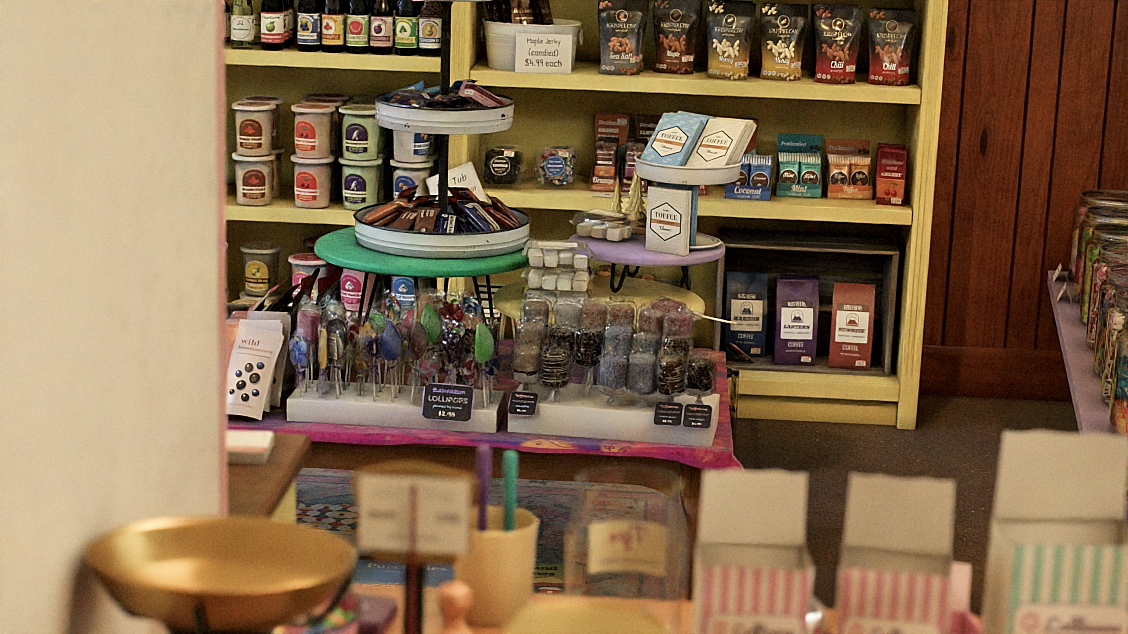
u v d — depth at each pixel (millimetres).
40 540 1267
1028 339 5853
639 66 5488
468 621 1713
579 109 5753
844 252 5551
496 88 5753
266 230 5892
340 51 5463
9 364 1191
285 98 5796
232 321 4068
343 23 5418
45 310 1256
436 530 1393
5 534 1198
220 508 1787
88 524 1373
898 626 1523
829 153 5653
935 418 5665
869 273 5816
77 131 1305
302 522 4558
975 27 5649
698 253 4293
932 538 1557
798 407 5589
